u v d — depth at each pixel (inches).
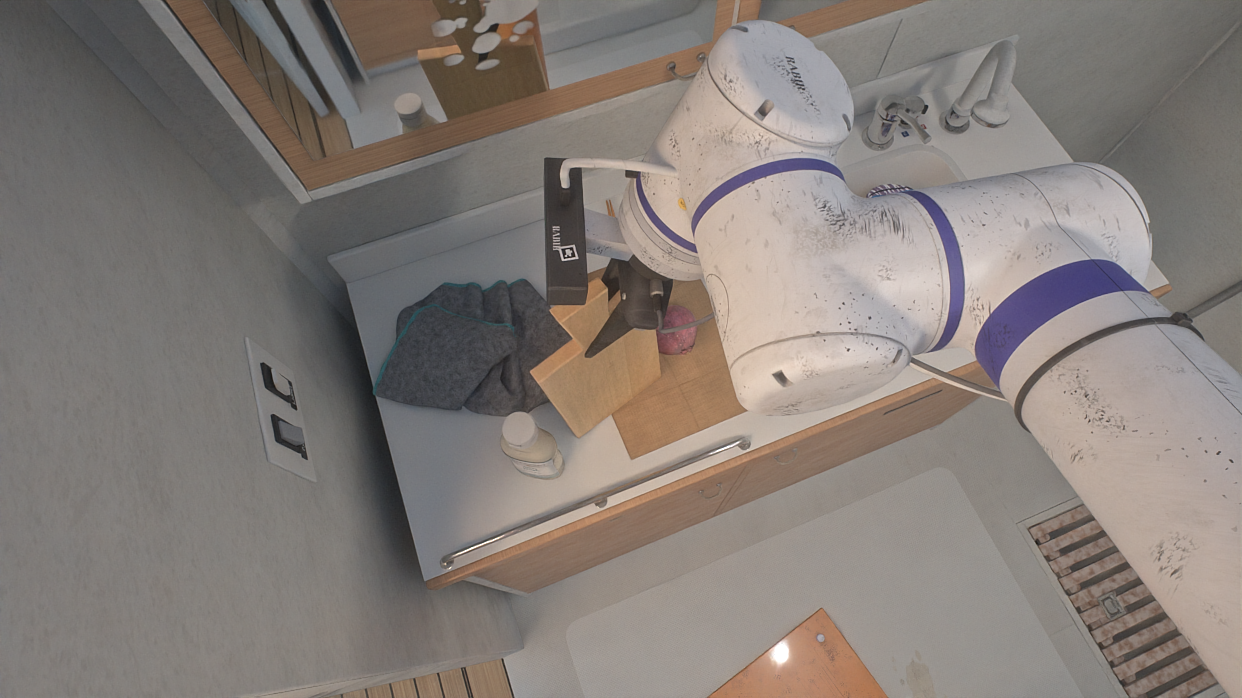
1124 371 11.91
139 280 20.91
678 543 67.74
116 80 24.22
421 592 38.03
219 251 27.66
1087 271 13.41
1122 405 11.70
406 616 34.05
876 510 68.99
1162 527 10.82
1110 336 12.36
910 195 15.29
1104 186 14.92
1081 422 12.23
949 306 14.53
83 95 21.62
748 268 14.65
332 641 24.94
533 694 62.50
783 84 15.48
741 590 65.98
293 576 23.79
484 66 24.21
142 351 19.68
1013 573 66.77
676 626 64.71
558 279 19.38
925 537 67.98
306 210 34.67
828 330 13.56
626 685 62.74
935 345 15.42
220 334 25.02
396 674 31.87
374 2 20.60
